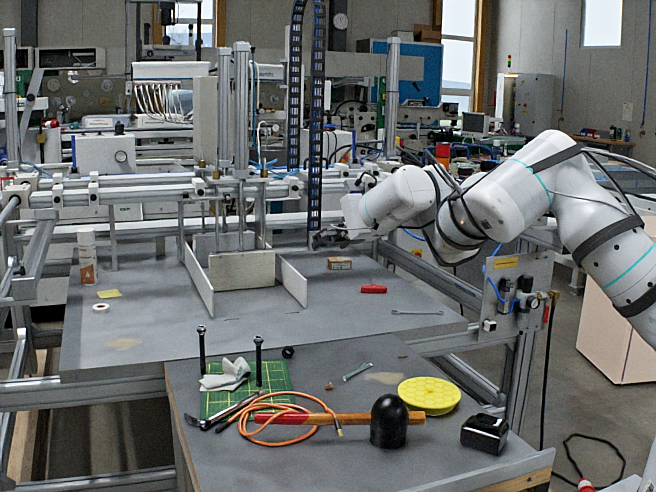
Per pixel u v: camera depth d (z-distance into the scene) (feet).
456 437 4.033
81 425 8.092
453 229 3.446
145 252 8.334
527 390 6.766
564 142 2.781
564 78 33.797
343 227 4.384
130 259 7.977
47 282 11.270
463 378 7.774
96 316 5.959
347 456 3.804
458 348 6.293
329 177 8.201
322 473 3.616
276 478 3.550
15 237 7.229
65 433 7.849
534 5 35.701
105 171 8.180
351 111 27.238
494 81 40.462
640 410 8.748
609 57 30.430
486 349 11.127
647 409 8.765
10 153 7.090
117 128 8.287
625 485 3.472
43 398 4.802
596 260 2.614
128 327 5.728
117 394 5.058
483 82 40.411
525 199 2.715
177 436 4.831
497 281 6.158
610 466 7.344
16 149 7.098
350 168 8.399
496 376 10.037
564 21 33.382
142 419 8.390
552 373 10.122
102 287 6.831
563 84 33.882
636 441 7.892
